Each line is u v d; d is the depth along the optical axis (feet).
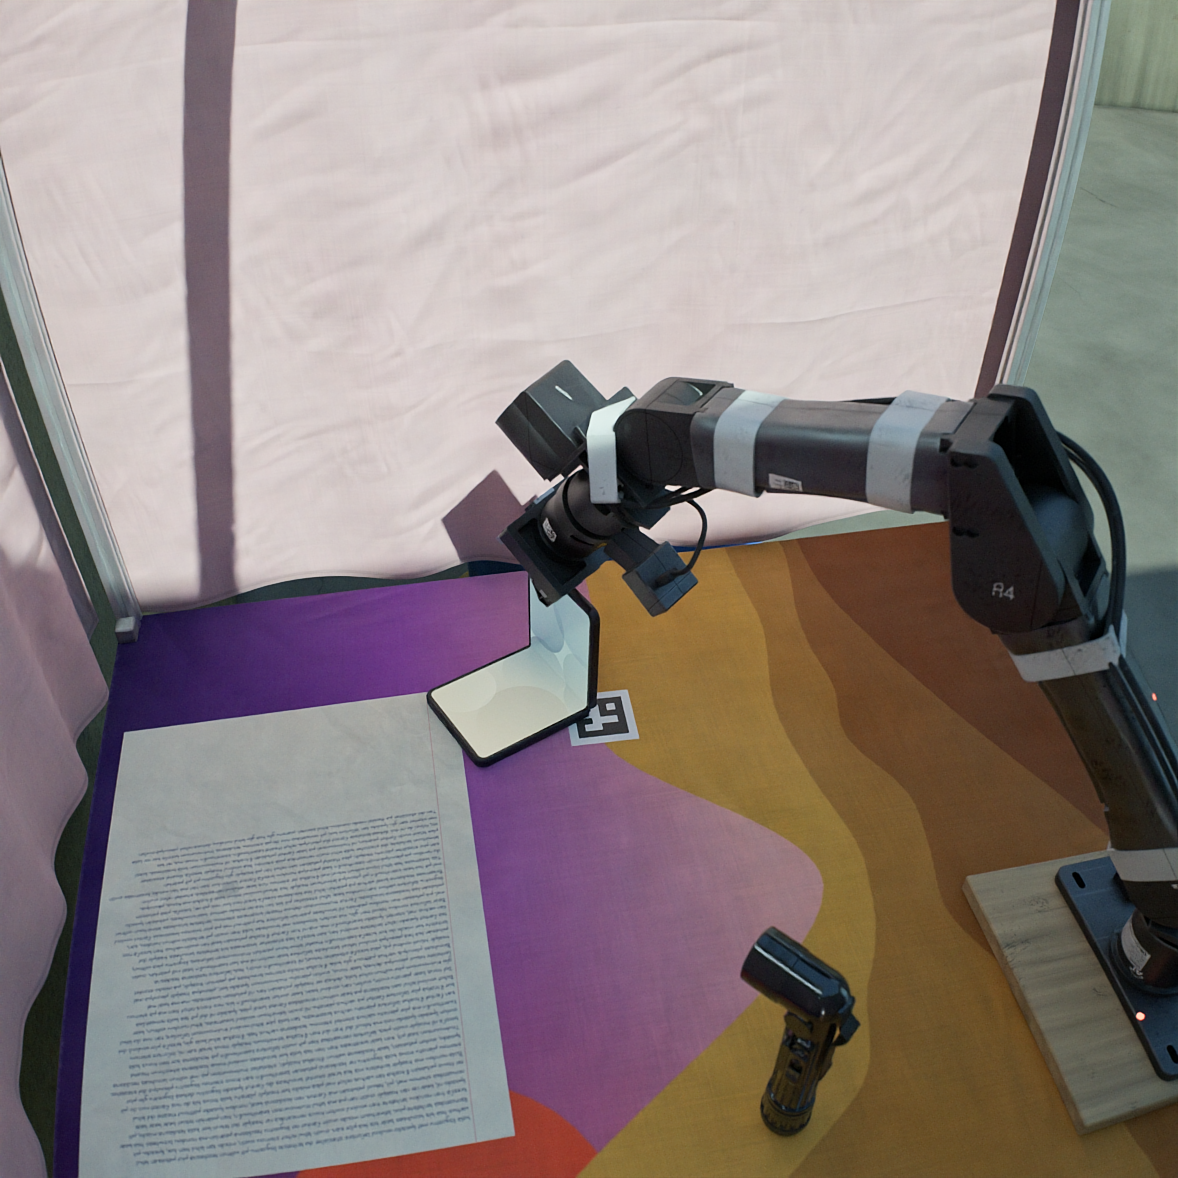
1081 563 2.186
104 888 2.842
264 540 3.615
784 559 3.864
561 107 2.828
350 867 2.901
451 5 2.638
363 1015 2.595
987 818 3.037
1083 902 2.729
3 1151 2.060
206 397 3.204
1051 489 2.157
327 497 3.554
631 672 3.443
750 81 2.878
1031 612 2.080
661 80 2.858
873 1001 2.632
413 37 2.653
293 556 3.696
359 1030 2.567
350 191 2.879
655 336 3.378
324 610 3.646
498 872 2.894
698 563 3.844
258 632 3.566
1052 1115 2.409
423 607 3.661
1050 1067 2.480
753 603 3.690
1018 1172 2.312
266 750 3.196
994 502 1.988
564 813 3.036
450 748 3.206
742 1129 2.403
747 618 3.634
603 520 2.661
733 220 3.134
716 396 2.393
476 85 2.786
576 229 3.057
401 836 2.975
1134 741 2.191
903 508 2.176
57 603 3.031
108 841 2.953
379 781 3.114
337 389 3.285
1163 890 2.350
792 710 3.330
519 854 2.936
